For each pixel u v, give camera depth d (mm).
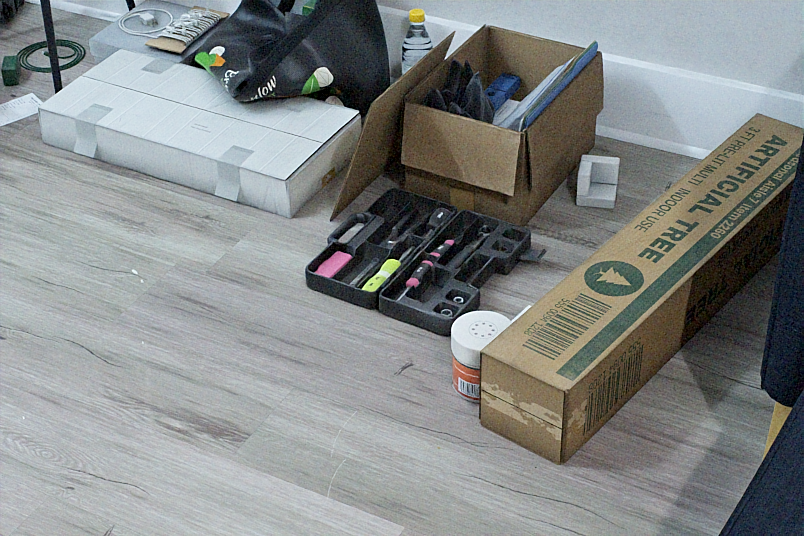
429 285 2585
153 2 3299
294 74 2898
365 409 2342
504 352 2220
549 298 2322
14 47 3323
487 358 2220
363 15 2986
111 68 3058
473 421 2315
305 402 2358
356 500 2184
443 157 2694
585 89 2782
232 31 3113
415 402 2353
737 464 2229
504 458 2248
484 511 2161
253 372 2418
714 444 2265
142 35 3173
